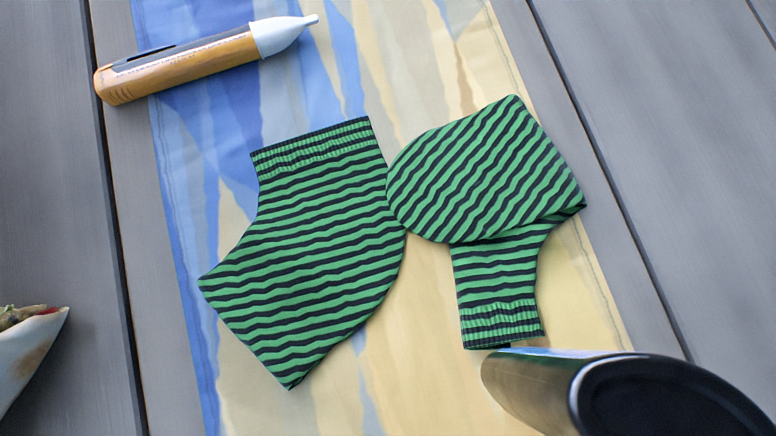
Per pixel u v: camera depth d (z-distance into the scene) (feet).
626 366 0.377
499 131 0.904
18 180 0.920
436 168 0.888
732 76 0.975
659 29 1.007
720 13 1.018
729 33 1.004
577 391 0.372
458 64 0.982
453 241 0.840
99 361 0.826
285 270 0.826
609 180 0.936
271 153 0.919
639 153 0.929
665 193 0.906
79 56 0.997
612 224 0.889
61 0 1.037
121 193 0.910
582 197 0.850
